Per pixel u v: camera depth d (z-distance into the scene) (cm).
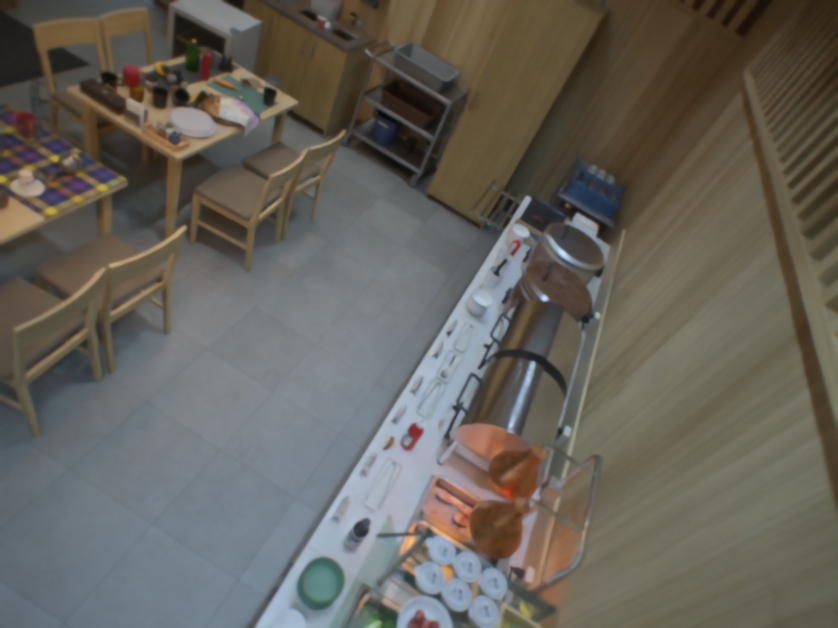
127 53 476.6
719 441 131.6
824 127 165.5
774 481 106.8
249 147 452.1
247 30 404.0
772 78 247.5
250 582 238.7
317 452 292.0
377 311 380.4
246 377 306.1
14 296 238.2
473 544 187.0
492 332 237.0
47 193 246.7
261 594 237.2
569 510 191.4
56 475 238.0
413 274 422.4
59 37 331.0
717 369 152.3
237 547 246.1
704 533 117.2
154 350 295.8
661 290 235.8
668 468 146.2
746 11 374.1
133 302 264.4
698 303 190.9
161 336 303.1
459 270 448.3
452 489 201.4
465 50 465.3
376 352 354.9
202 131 314.9
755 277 162.8
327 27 462.0
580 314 262.8
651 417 173.5
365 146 524.0
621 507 157.9
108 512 236.1
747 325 150.9
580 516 180.2
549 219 374.0
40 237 316.5
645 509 145.1
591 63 434.2
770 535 99.8
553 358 222.3
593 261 298.9
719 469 125.3
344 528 181.8
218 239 368.9
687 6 385.0
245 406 294.0
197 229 367.8
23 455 238.3
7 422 244.7
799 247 138.5
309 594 158.2
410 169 527.1
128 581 222.3
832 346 105.6
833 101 170.3
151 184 379.8
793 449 107.0
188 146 307.1
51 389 261.6
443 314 404.5
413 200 492.5
